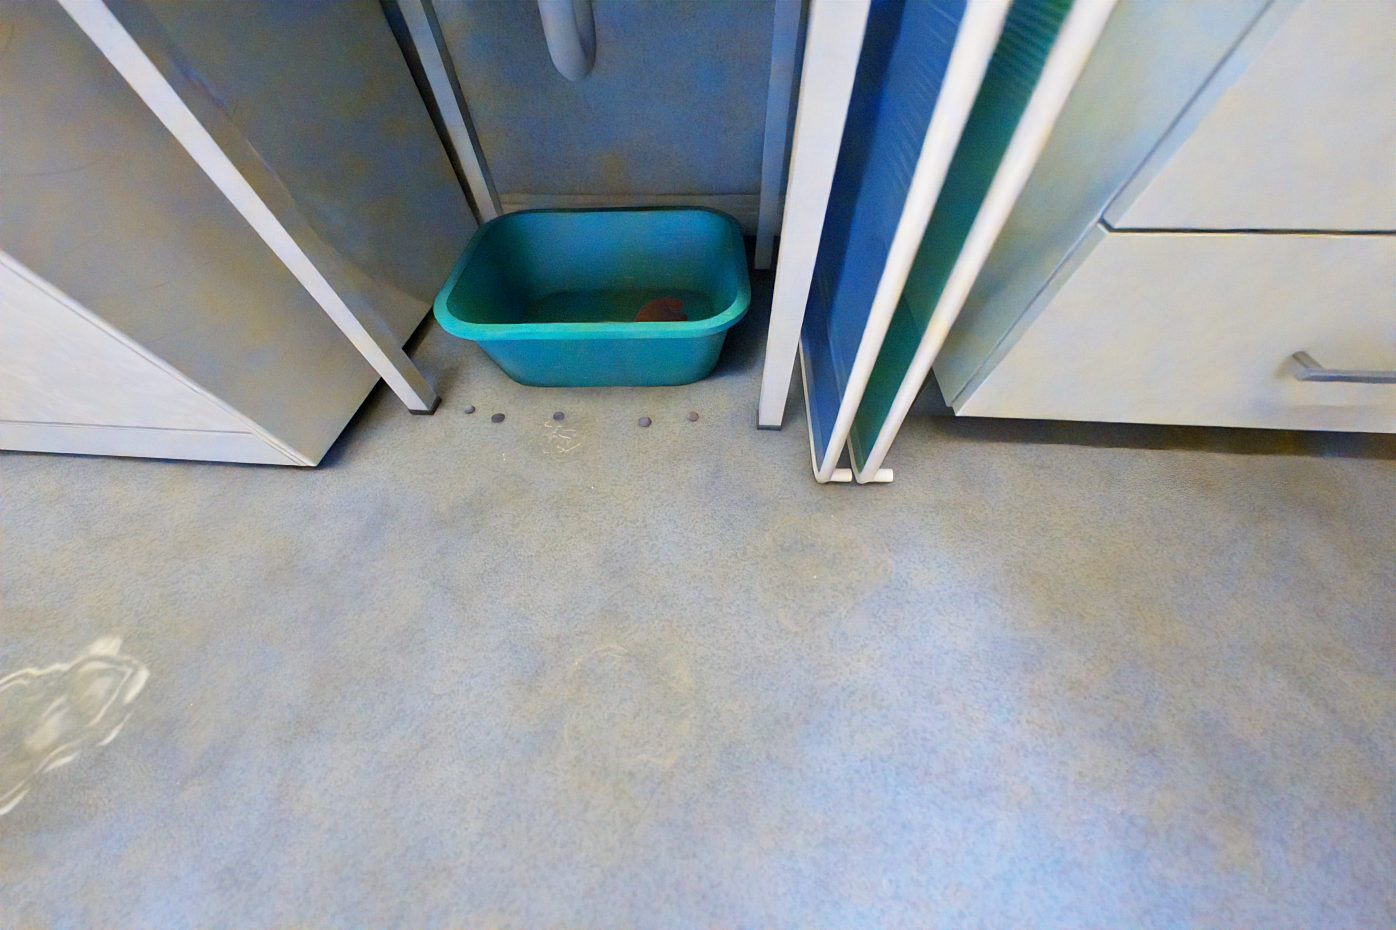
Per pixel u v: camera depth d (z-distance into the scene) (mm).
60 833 371
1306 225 302
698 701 418
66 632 473
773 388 543
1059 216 361
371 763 395
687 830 361
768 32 681
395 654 451
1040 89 205
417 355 738
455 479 581
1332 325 366
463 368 715
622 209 730
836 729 401
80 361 412
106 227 363
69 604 492
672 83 745
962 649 439
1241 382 428
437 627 466
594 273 808
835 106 295
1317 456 567
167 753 404
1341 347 384
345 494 572
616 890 341
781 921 328
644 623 463
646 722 408
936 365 550
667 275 809
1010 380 450
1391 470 551
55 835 370
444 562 510
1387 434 585
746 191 885
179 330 416
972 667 429
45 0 324
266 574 507
